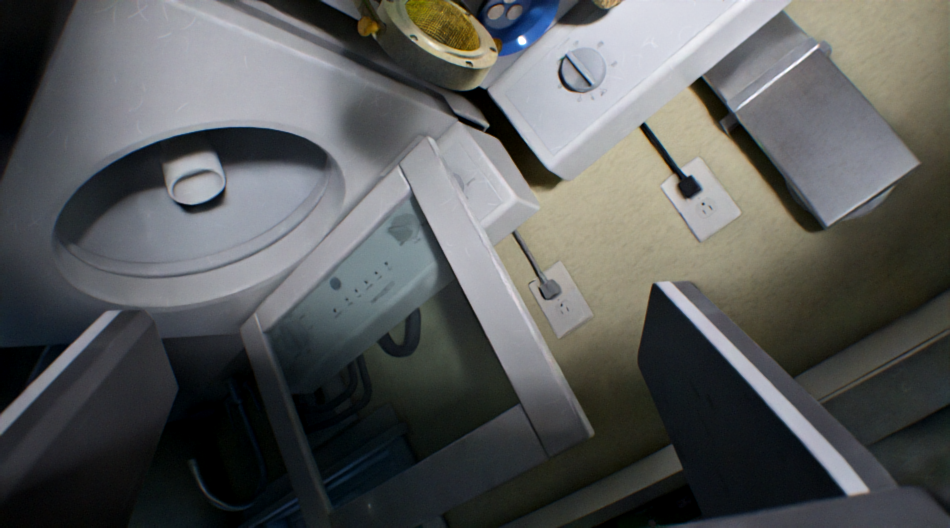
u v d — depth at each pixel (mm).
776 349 812
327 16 738
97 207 977
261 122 677
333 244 964
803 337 791
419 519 814
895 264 724
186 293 968
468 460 770
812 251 789
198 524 1484
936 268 694
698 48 717
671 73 743
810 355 784
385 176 906
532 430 718
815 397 555
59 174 580
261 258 1038
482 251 782
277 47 589
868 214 747
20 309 736
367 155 846
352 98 720
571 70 768
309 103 690
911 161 660
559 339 1022
